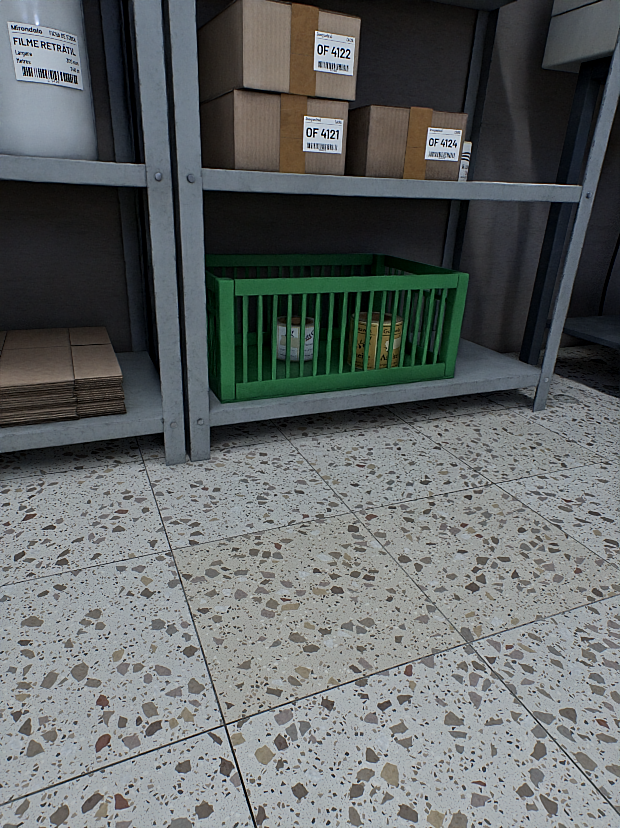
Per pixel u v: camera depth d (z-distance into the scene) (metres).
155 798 0.486
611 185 1.795
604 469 1.105
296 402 1.105
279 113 0.933
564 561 0.821
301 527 0.871
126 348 1.380
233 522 0.877
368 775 0.512
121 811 0.476
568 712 0.584
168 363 0.969
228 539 0.834
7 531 0.833
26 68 0.830
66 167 0.807
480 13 1.414
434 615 0.704
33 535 0.826
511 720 0.571
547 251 1.531
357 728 0.554
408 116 1.023
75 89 0.878
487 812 0.488
